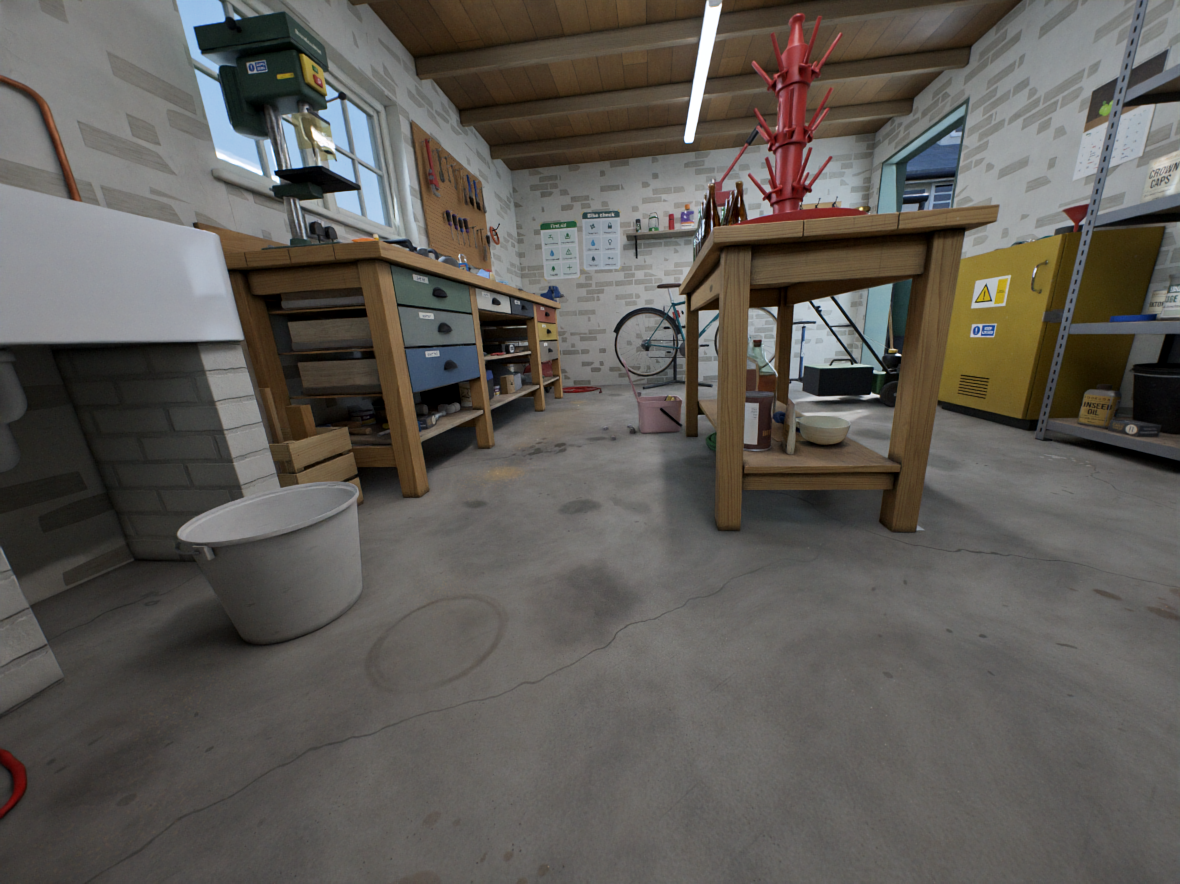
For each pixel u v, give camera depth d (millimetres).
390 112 2332
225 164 1463
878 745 524
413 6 2112
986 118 2533
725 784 488
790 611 780
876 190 3775
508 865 422
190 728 596
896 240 898
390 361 1334
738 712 579
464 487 1545
